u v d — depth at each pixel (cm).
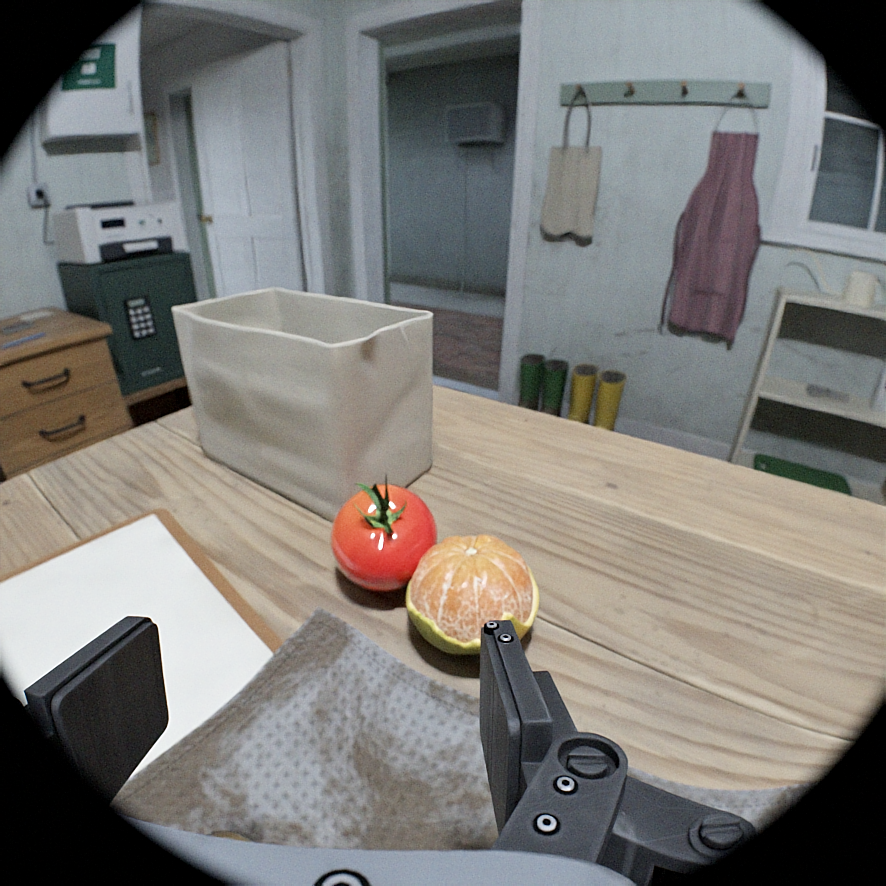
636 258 198.5
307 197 268.1
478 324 440.6
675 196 180.6
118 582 28.2
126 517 35.0
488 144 516.9
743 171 158.9
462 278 588.0
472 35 375.5
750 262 169.0
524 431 50.6
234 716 20.7
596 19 168.7
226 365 34.7
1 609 24.5
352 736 20.7
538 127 199.5
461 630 22.2
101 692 7.8
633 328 210.5
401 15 210.0
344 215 279.1
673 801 5.8
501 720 7.7
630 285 204.3
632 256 199.2
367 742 20.4
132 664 9.0
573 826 5.0
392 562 26.1
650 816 5.6
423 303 524.8
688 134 169.0
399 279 643.9
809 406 158.1
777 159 155.3
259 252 302.8
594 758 6.4
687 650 25.3
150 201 186.5
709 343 194.5
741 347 187.7
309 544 33.3
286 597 28.7
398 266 637.4
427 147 547.3
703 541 34.2
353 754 19.9
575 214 199.2
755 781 18.1
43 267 158.2
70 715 6.8
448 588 22.9
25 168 139.9
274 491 38.9
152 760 18.1
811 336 170.9
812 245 157.0
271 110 253.4
